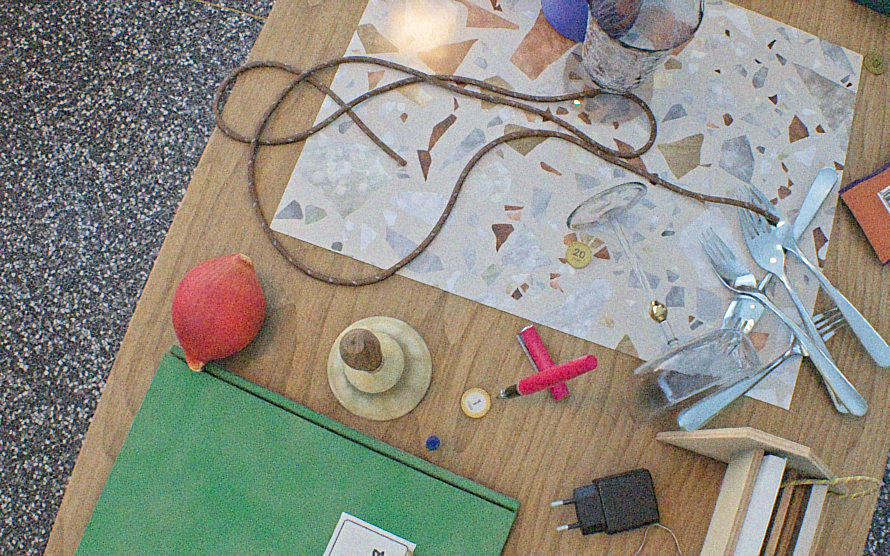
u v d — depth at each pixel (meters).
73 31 1.689
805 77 0.663
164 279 0.617
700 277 0.622
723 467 0.589
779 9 0.680
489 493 0.568
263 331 0.609
